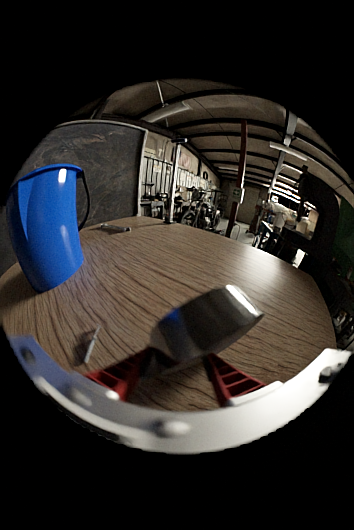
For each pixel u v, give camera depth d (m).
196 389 0.080
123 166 0.549
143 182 2.658
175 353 0.054
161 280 0.240
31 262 0.090
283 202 5.653
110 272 0.239
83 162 0.310
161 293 0.209
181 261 0.313
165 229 0.563
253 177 5.330
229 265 0.324
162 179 3.372
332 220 0.341
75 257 0.214
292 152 0.938
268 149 1.884
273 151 1.830
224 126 1.598
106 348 0.106
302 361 0.073
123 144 0.422
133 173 0.647
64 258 0.173
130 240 0.407
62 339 0.085
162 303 0.190
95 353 0.094
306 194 0.450
